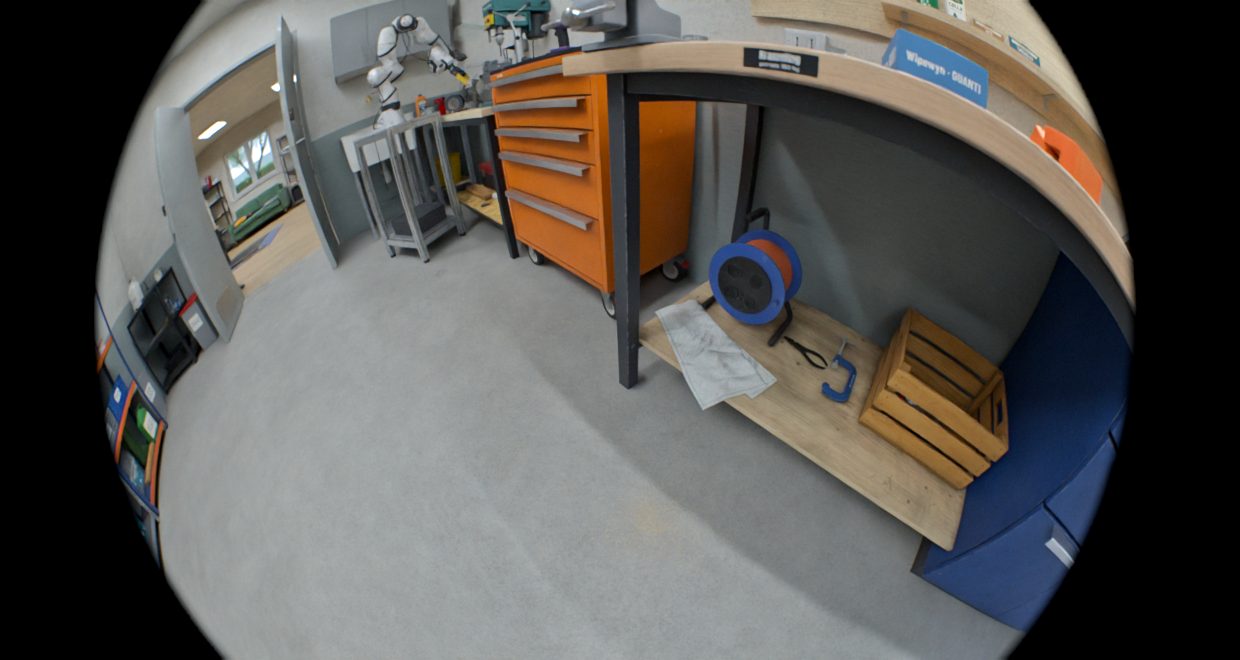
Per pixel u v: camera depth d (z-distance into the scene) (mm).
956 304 604
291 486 639
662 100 569
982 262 488
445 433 892
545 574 592
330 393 981
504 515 707
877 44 446
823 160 784
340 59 1242
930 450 471
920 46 144
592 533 678
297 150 1247
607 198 938
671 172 1074
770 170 941
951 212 526
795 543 599
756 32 686
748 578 554
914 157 552
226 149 2630
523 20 1130
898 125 225
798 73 238
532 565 608
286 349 1177
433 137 2419
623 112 513
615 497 752
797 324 929
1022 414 288
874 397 612
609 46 379
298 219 3534
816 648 360
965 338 601
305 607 332
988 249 457
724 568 584
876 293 834
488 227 2052
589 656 432
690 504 724
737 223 1080
